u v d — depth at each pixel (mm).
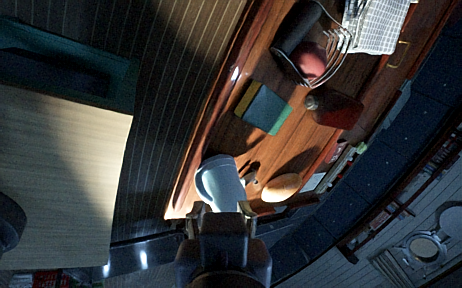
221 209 283
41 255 337
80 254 397
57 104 198
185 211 428
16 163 207
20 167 213
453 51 979
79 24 575
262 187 511
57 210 289
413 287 1011
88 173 279
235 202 284
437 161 1055
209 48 894
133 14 648
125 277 2090
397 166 1354
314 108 356
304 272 2049
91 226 355
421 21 391
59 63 490
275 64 288
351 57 354
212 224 81
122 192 1210
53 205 279
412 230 1201
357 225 1587
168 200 393
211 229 76
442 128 1069
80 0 527
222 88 250
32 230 286
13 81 169
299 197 705
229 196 288
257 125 310
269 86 312
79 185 284
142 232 1595
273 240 1647
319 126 457
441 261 962
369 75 428
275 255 1826
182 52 850
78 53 540
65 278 1407
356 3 236
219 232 74
